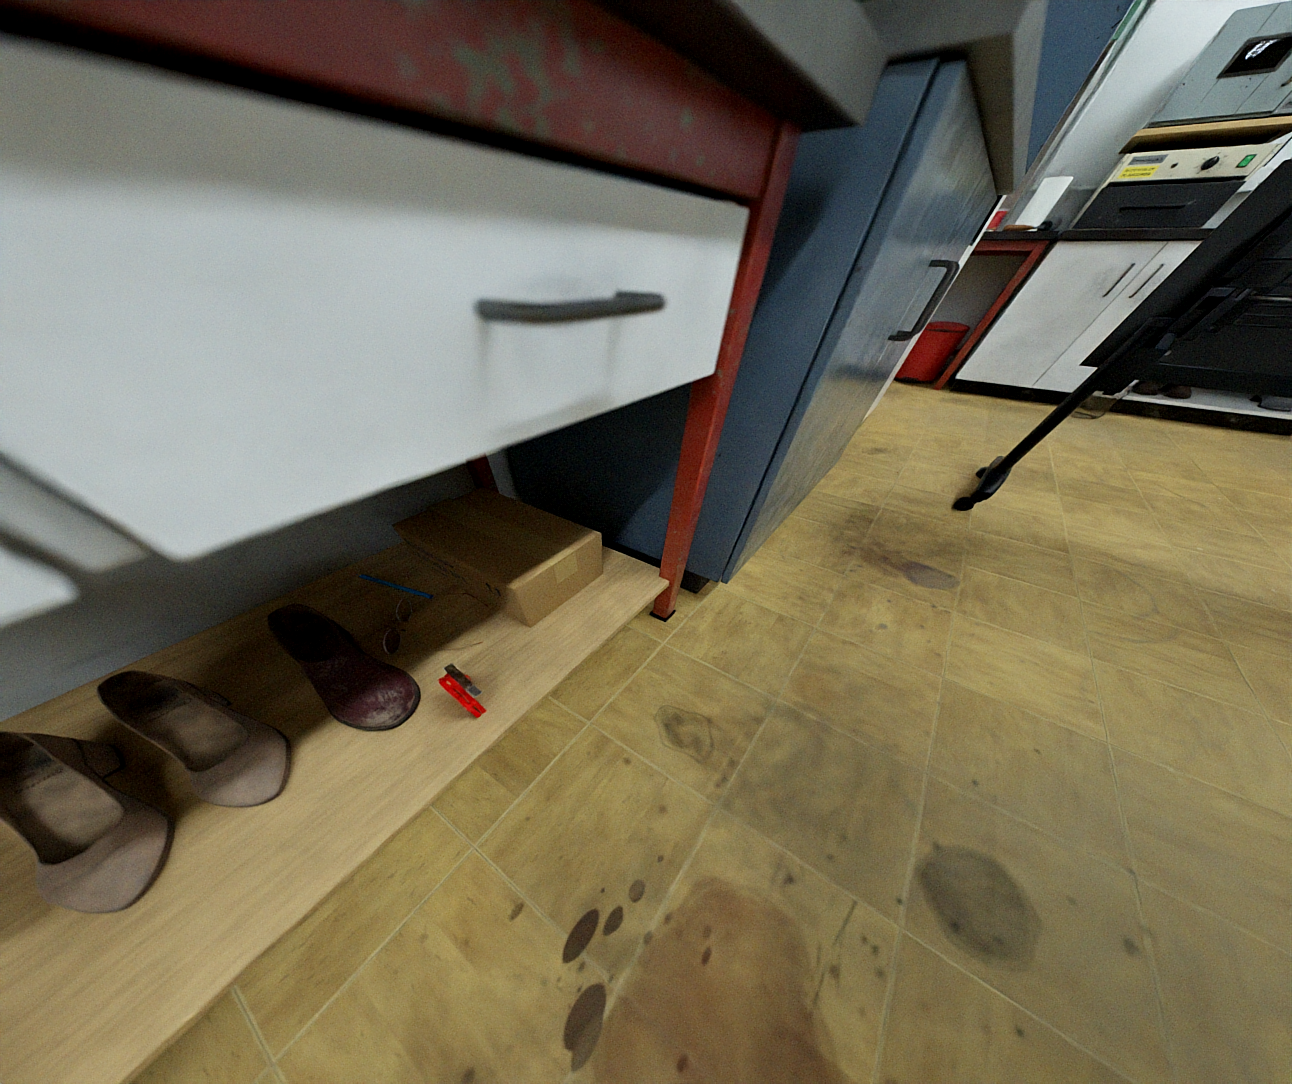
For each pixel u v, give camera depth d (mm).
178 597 580
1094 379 974
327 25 97
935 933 449
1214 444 1733
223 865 368
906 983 417
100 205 84
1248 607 893
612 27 145
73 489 103
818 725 647
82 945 324
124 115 81
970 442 1704
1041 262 1880
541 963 424
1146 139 1644
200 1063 368
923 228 415
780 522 942
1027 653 776
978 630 823
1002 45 245
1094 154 1890
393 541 818
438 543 589
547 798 554
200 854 375
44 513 114
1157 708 683
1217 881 490
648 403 580
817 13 172
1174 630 832
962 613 863
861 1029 391
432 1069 368
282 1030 385
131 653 573
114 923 335
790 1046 381
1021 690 708
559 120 149
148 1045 284
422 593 659
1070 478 1428
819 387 449
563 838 516
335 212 113
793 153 268
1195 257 840
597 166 187
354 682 478
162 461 113
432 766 443
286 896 351
